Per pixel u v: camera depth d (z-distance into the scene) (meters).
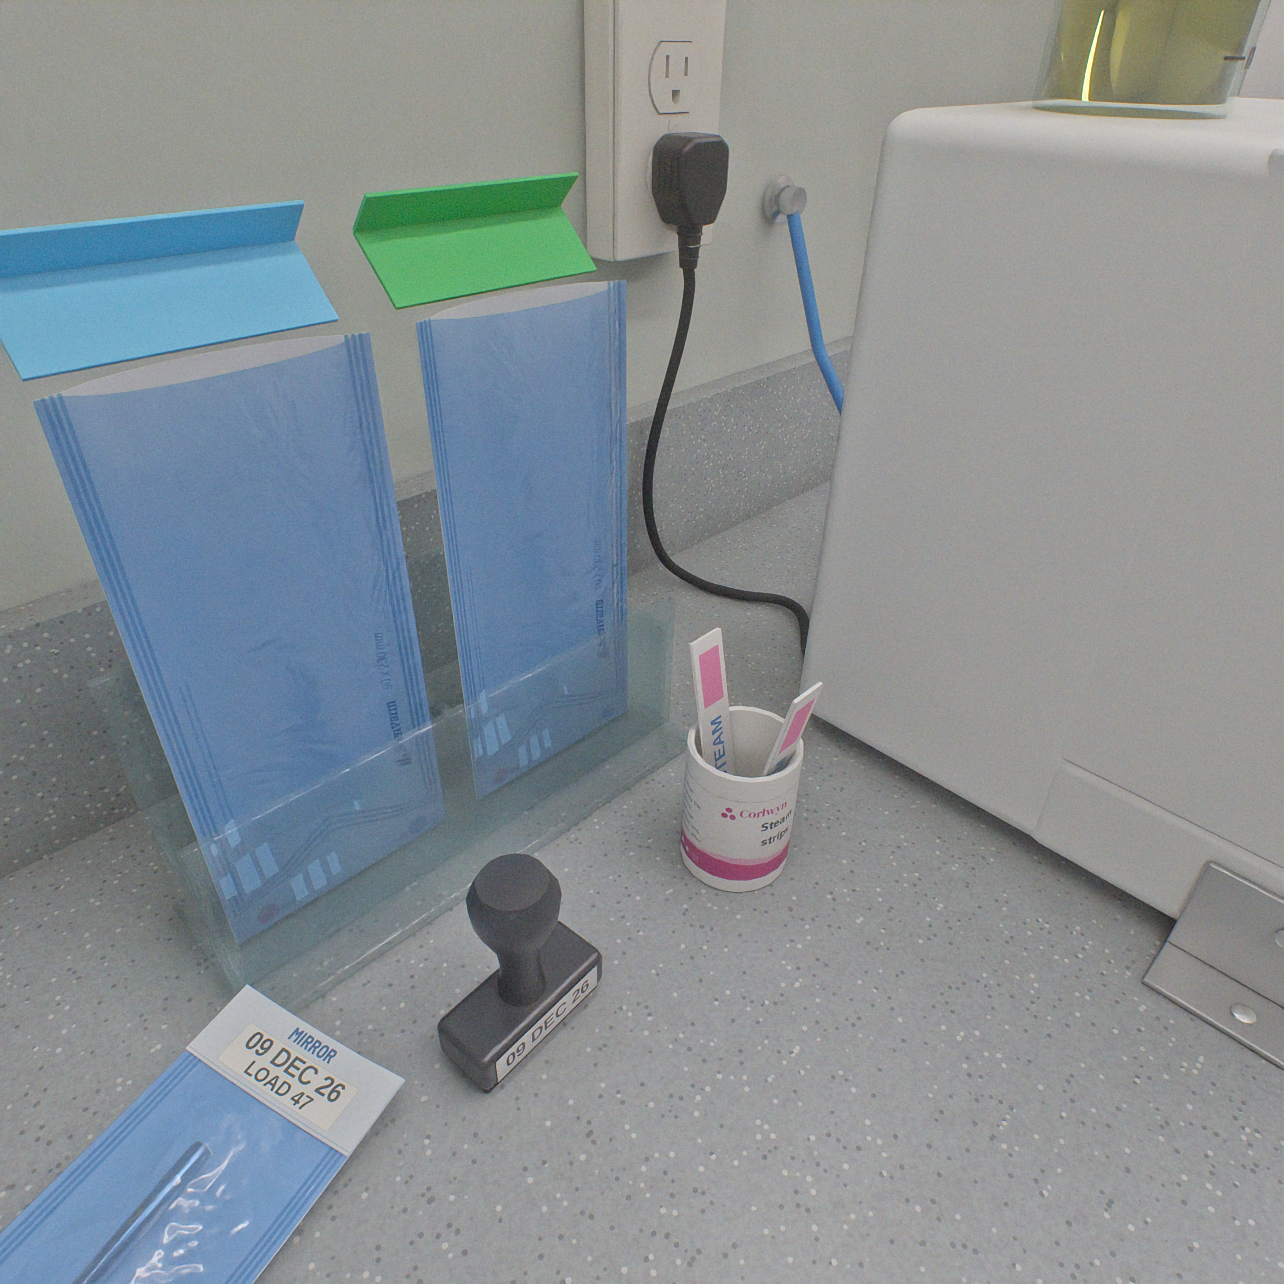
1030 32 0.660
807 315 0.548
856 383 0.340
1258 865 0.302
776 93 0.502
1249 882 0.304
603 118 0.408
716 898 0.350
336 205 0.356
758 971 0.324
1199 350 0.256
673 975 0.321
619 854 0.368
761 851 0.340
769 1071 0.292
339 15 0.329
